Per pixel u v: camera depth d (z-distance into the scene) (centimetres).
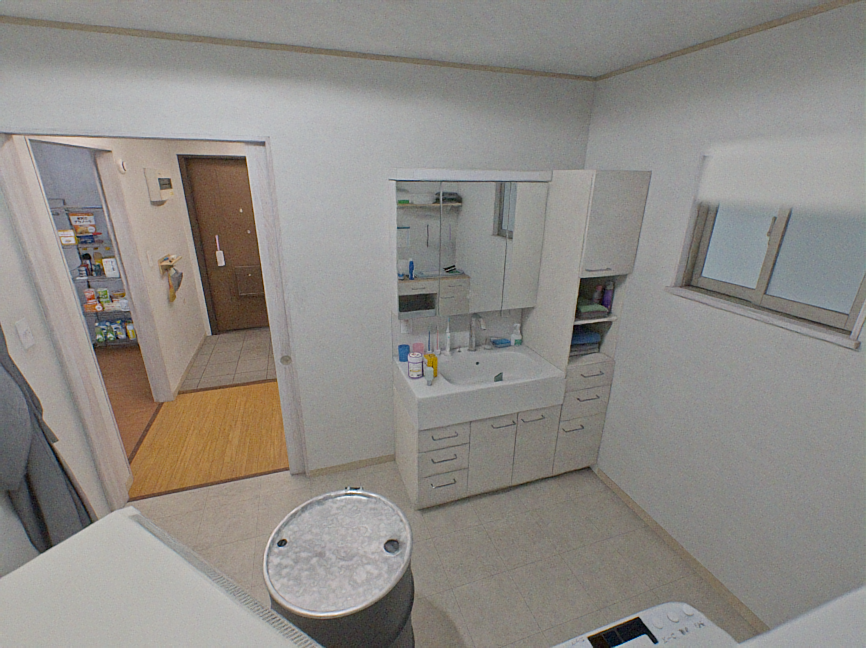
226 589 59.3
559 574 199.6
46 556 63.5
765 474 166.5
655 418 217.1
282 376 239.1
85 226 409.5
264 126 189.1
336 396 248.2
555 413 238.6
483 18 148.3
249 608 56.6
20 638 52.3
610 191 199.2
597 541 218.0
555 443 247.2
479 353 255.1
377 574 121.6
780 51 146.6
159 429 309.7
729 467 180.8
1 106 159.0
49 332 189.4
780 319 153.7
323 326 230.7
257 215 206.1
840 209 10.1
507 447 235.4
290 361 237.5
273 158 194.7
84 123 168.5
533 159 237.2
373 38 171.1
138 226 313.1
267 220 208.4
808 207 10.8
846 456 140.4
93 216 416.7
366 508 145.7
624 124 216.7
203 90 177.4
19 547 157.0
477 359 252.7
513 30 160.1
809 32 138.1
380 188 215.2
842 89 131.6
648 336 216.0
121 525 69.3
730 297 179.0
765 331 160.9
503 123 224.4
